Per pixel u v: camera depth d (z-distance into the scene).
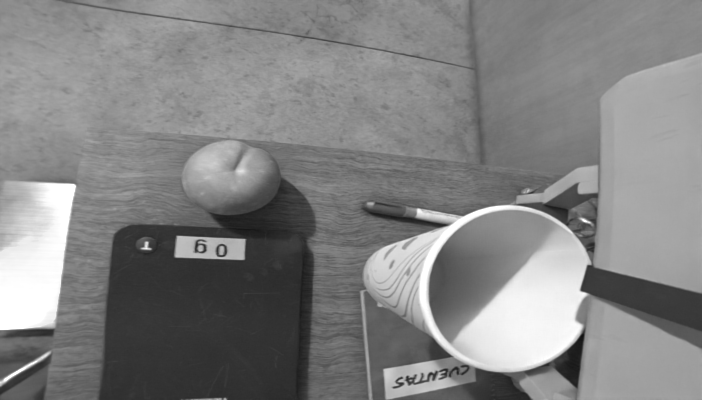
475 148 1.499
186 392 0.304
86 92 1.106
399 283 0.157
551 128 1.144
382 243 0.400
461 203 0.436
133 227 0.315
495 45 1.441
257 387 0.322
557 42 1.128
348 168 0.402
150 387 0.297
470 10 1.627
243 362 0.323
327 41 1.386
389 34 1.474
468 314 0.196
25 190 0.949
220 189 0.290
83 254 0.314
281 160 0.382
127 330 0.300
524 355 0.139
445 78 1.517
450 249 0.224
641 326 0.100
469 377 0.393
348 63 1.395
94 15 1.147
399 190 0.415
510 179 0.463
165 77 1.188
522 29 1.289
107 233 0.323
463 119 1.506
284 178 0.380
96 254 0.318
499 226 0.169
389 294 0.174
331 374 0.361
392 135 1.397
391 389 0.365
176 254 0.322
